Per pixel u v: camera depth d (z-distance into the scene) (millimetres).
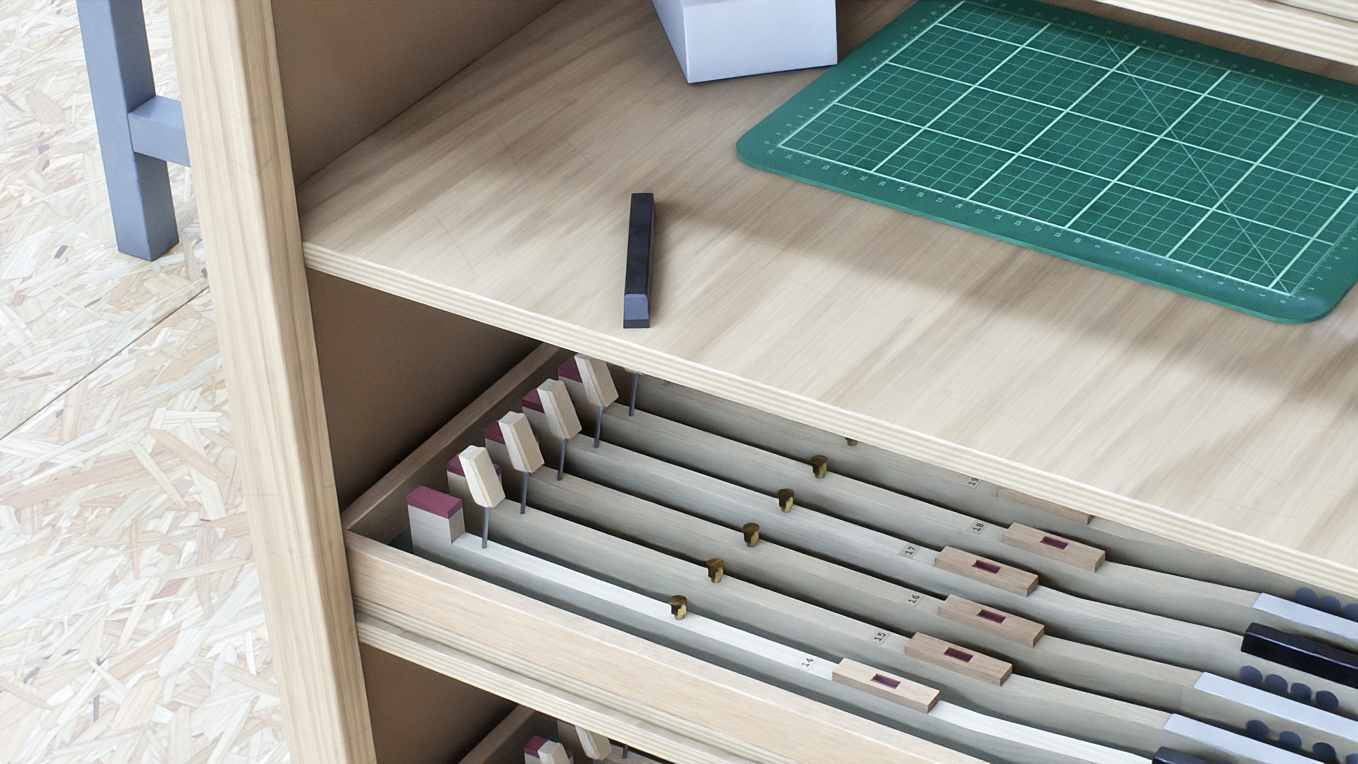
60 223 2540
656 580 1416
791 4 1392
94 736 1960
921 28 1448
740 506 1454
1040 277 1254
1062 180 1318
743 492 1459
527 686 1397
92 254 2493
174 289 2439
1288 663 1326
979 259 1268
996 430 1160
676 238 1292
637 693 1362
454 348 1511
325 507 1385
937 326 1225
